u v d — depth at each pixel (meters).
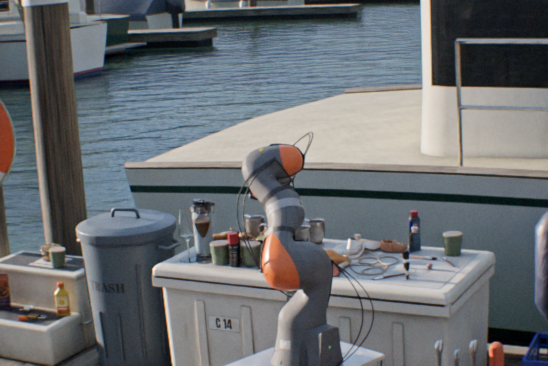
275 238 3.773
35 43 5.649
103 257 4.846
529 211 5.508
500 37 5.800
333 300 4.252
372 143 6.664
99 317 4.955
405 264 4.216
